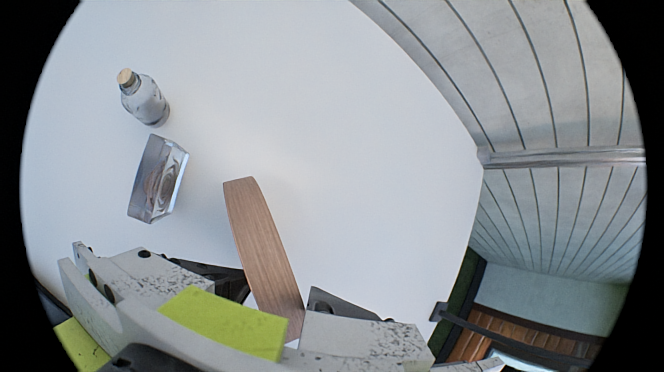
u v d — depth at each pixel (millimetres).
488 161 528
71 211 115
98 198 141
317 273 286
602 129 201
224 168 225
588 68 144
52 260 83
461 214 491
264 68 243
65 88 90
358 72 318
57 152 97
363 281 328
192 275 62
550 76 240
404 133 371
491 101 414
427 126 409
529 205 720
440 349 2089
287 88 260
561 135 333
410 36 372
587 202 417
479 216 1155
